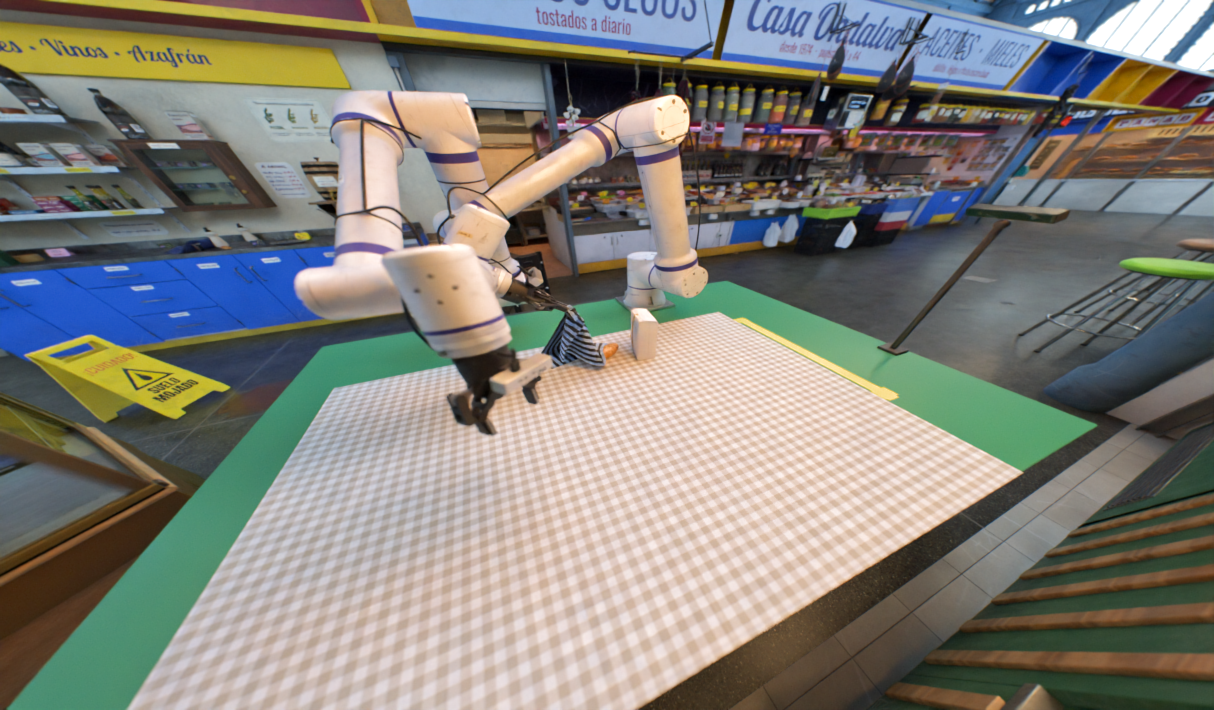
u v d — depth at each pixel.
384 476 0.622
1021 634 0.602
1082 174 8.490
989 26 3.242
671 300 1.442
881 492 0.561
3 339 1.960
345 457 0.668
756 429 0.706
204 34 1.751
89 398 1.538
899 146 5.178
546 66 2.377
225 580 0.465
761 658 0.768
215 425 1.579
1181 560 0.560
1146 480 0.984
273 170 2.203
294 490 0.599
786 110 3.290
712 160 4.670
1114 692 0.394
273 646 0.397
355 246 0.432
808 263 3.971
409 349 1.093
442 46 2.079
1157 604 0.492
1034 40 3.585
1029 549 0.967
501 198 0.719
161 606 0.439
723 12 2.560
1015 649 0.570
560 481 0.600
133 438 1.513
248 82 1.903
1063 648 0.510
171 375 1.671
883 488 0.568
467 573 0.464
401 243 0.498
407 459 0.659
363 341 1.158
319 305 0.397
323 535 0.521
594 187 4.277
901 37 2.971
